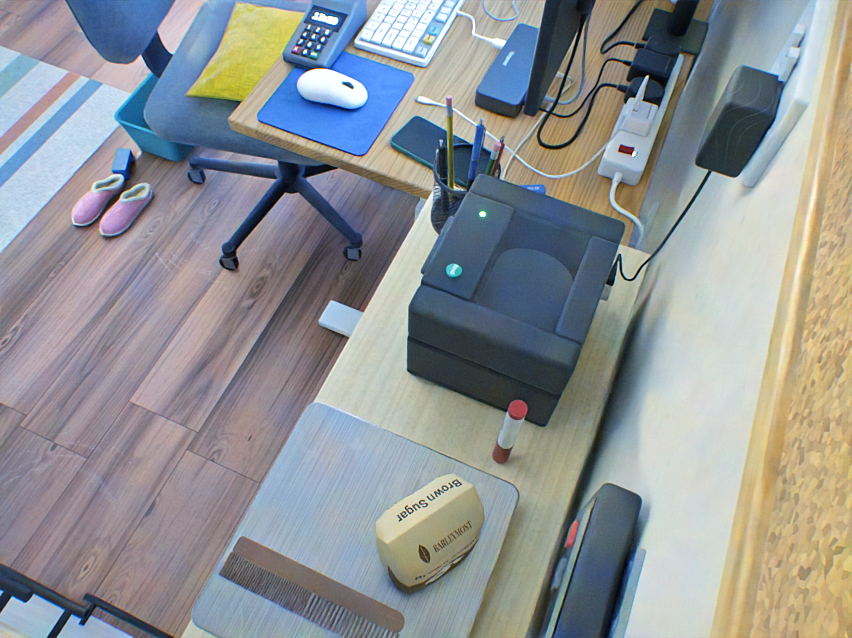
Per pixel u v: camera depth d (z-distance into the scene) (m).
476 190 0.732
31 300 1.744
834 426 0.205
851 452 0.189
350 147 1.035
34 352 1.671
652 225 1.260
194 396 1.624
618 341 0.815
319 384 1.648
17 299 1.745
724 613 0.216
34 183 1.933
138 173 1.965
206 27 1.577
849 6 0.363
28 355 1.666
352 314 1.710
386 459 0.693
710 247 0.592
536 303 0.716
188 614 1.386
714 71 1.227
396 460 0.693
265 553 0.640
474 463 0.735
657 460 0.477
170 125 1.429
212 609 0.618
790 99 0.459
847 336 0.220
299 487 0.676
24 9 2.314
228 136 1.420
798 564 0.194
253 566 0.635
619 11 1.222
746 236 0.473
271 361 1.676
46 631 0.812
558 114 1.068
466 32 1.182
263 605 0.621
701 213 0.720
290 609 0.617
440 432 0.751
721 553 0.290
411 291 0.842
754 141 0.499
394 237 1.875
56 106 2.086
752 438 0.252
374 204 1.931
